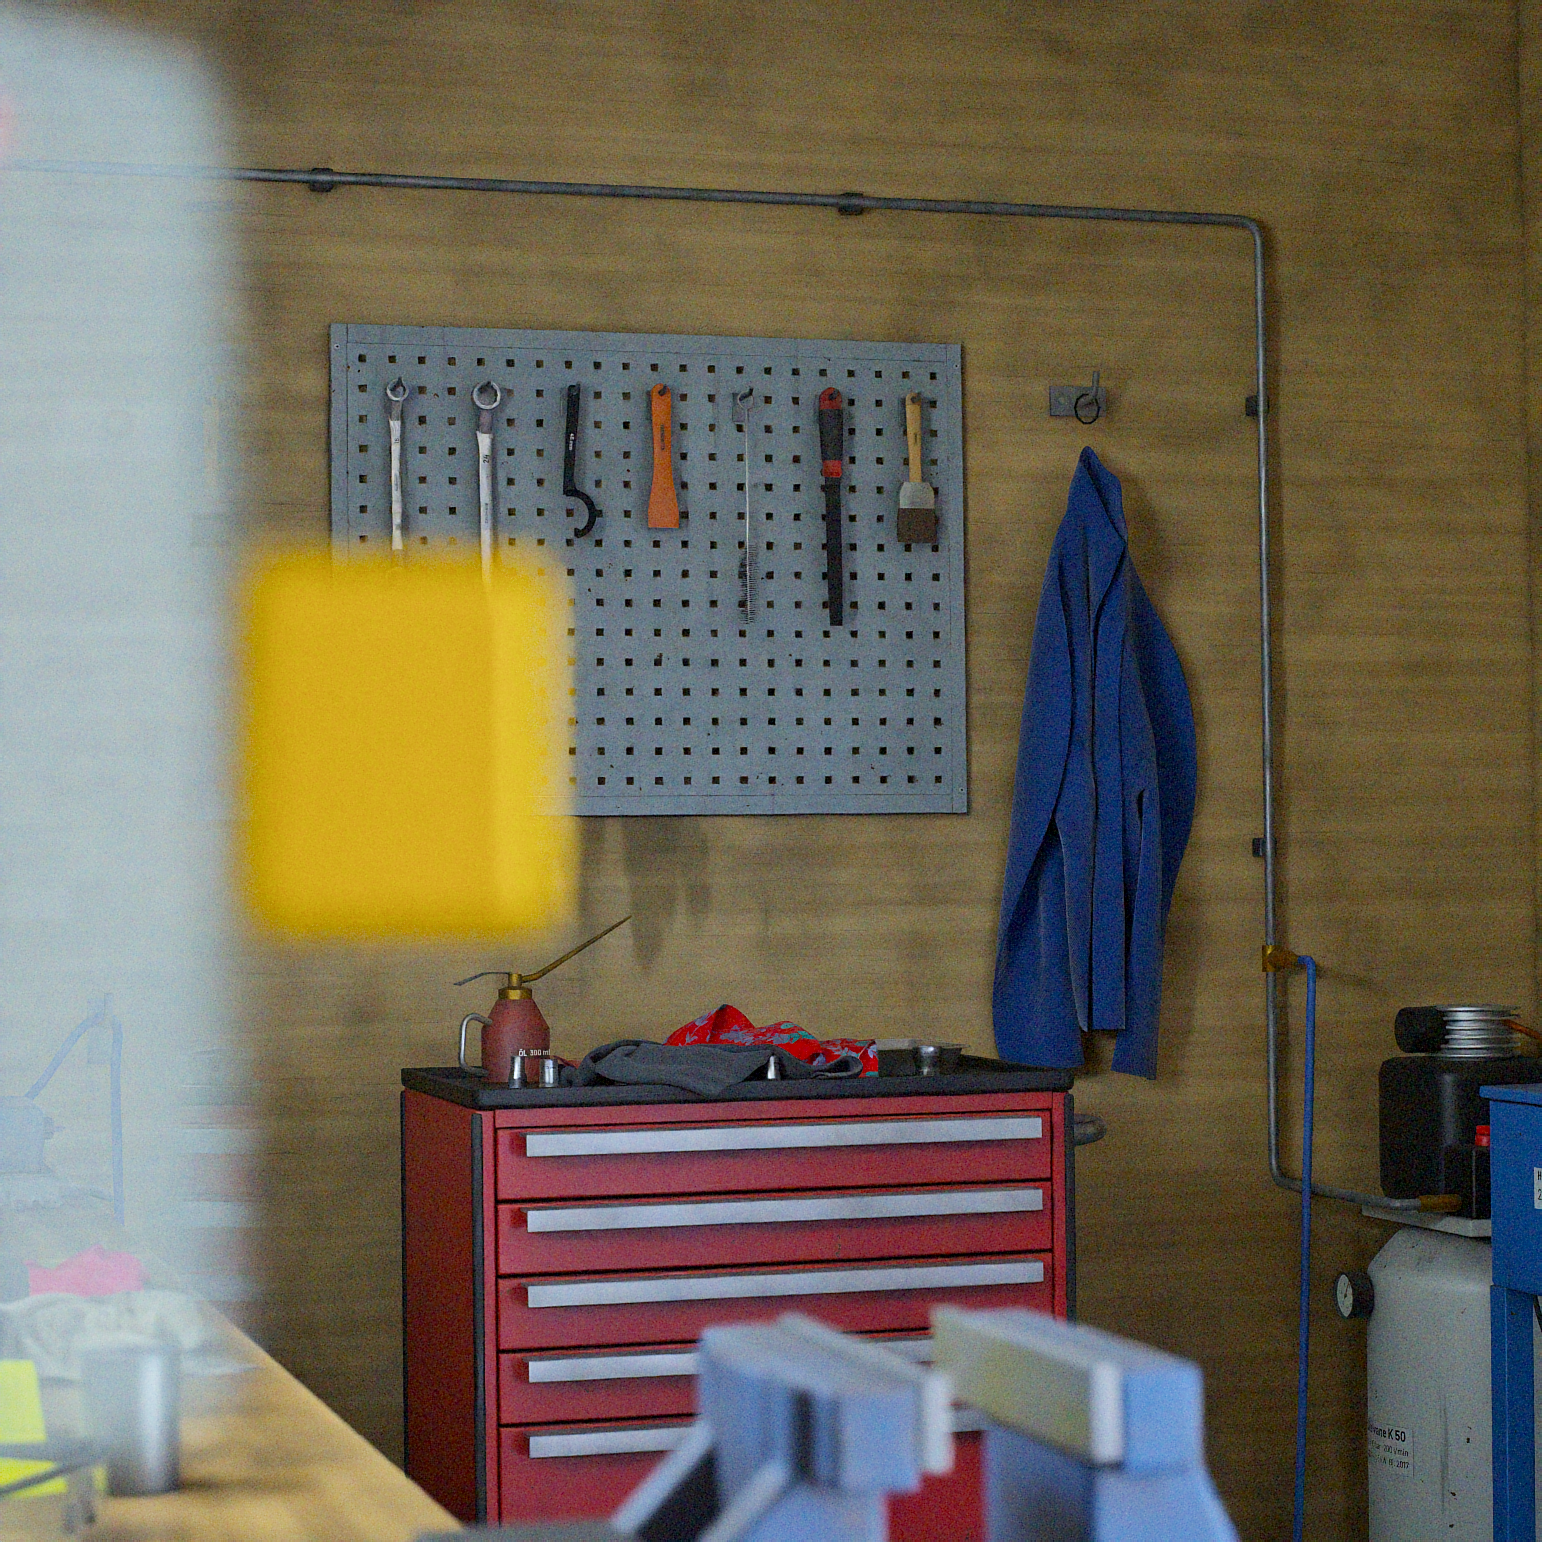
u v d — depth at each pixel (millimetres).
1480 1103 4396
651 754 4423
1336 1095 4709
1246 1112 4669
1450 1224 4335
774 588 4477
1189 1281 4638
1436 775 4767
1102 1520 1033
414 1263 4023
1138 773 4498
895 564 4527
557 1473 3711
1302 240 4731
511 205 4407
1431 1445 4333
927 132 4575
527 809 288
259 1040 4283
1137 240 4659
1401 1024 4483
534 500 4388
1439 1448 4326
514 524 4379
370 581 287
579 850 4409
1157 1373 1014
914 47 4573
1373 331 4758
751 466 4473
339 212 4342
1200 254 4686
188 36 4292
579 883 4408
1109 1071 4613
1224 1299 4652
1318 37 4747
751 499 4472
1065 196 4630
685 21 4482
